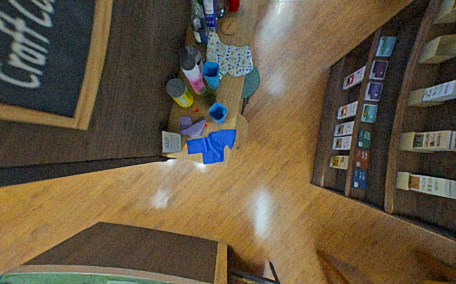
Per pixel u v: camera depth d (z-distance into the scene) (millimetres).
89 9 235
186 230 1396
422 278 1363
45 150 216
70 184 1441
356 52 1297
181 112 547
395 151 816
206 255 1192
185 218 1405
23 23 182
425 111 841
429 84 852
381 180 947
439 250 1378
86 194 1432
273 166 1436
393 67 1044
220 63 547
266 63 1520
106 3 252
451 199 726
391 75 1039
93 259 1040
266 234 1387
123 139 340
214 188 1424
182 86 451
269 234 1387
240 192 1419
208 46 541
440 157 768
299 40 1534
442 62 854
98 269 977
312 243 1379
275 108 1482
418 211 798
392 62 1060
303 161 1437
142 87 371
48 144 217
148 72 385
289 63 1517
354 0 1554
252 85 863
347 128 1174
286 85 1500
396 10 1539
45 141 214
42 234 1411
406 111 842
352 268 1365
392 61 1062
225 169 1438
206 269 1070
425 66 859
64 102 218
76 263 1011
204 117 545
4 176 196
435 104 811
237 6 553
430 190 715
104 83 273
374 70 1074
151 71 396
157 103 451
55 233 1410
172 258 1109
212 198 1417
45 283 958
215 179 1431
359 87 1236
